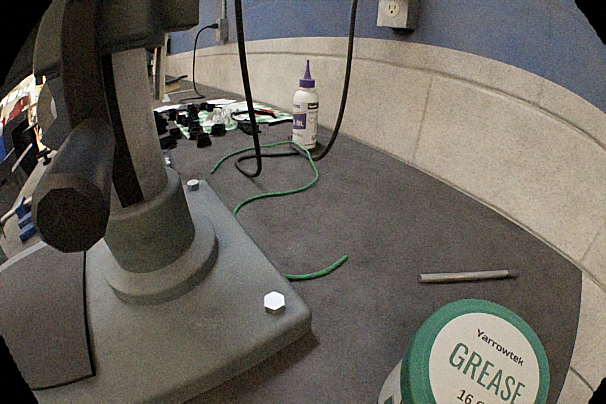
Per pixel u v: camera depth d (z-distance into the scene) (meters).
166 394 0.115
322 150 0.526
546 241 0.317
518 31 0.235
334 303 0.225
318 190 0.389
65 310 0.131
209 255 0.194
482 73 0.322
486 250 0.292
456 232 0.321
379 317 0.214
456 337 0.113
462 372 0.096
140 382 0.112
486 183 0.391
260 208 0.342
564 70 0.200
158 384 0.115
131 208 0.141
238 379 0.160
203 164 0.448
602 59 0.111
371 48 0.476
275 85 0.821
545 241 0.319
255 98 0.969
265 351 0.163
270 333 0.159
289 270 0.256
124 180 0.125
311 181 0.412
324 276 0.252
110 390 0.100
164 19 0.105
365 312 0.218
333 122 0.664
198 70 1.503
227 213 0.264
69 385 0.086
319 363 0.177
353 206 0.359
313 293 0.234
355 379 0.166
